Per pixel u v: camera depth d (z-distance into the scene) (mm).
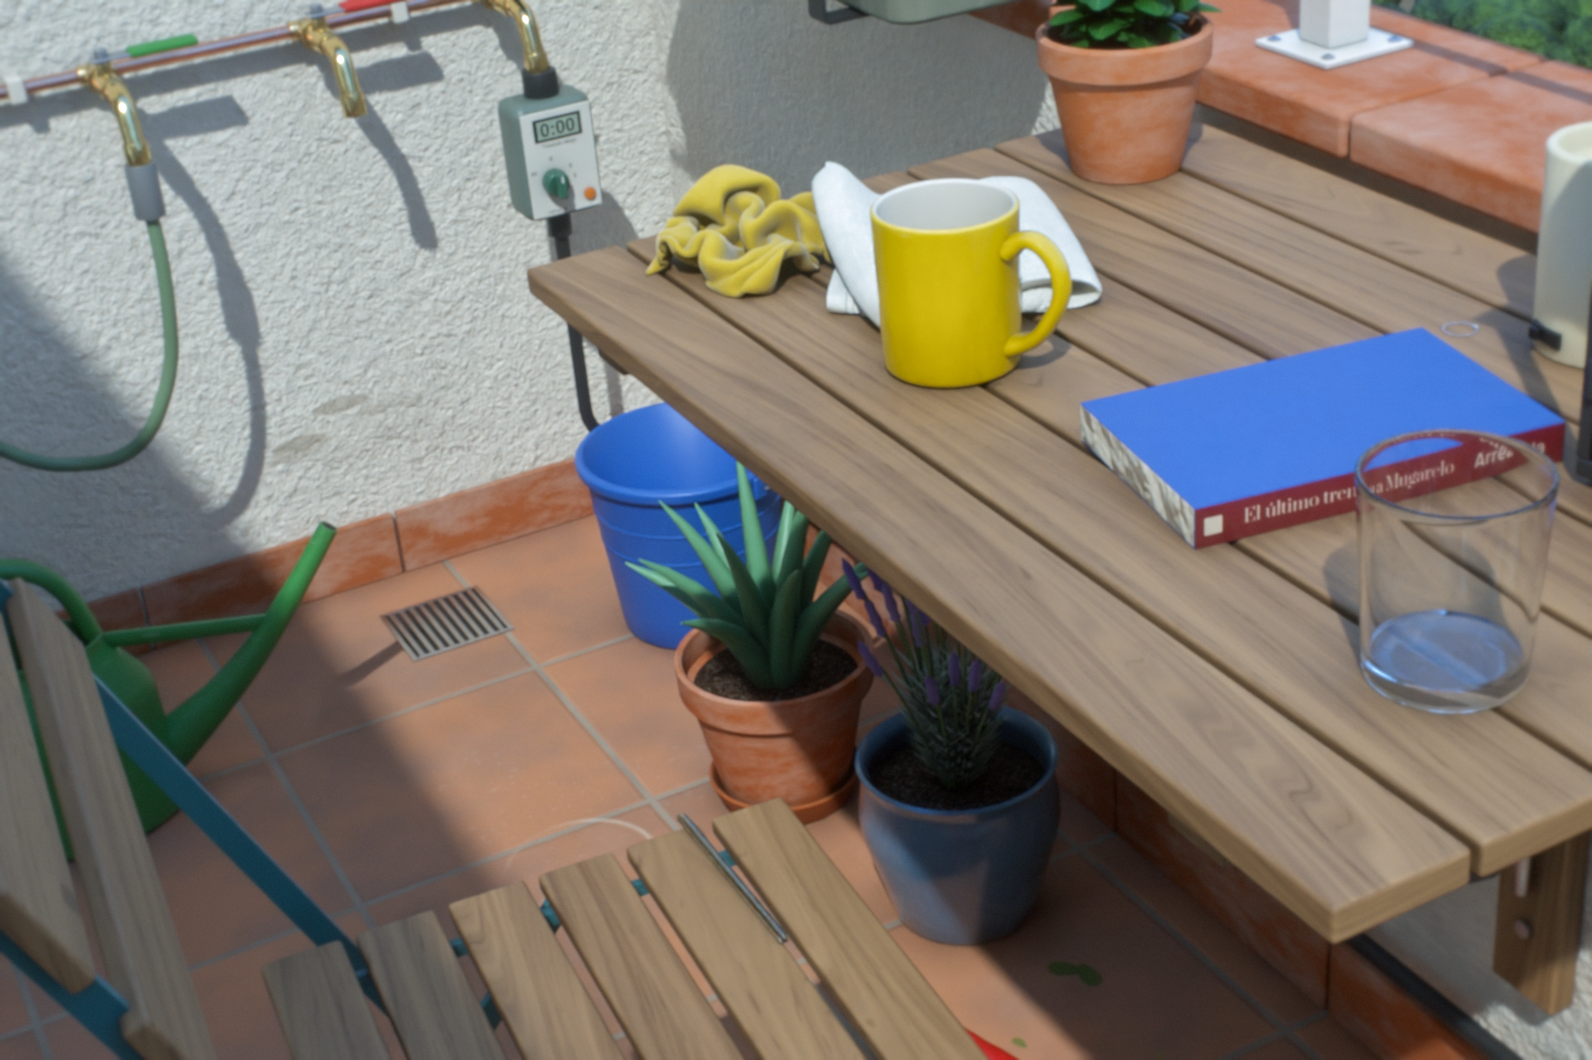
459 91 2488
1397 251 1369
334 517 2618
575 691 2415
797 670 2133
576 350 2499
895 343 1252
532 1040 1220
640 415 2529
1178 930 1984
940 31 1994
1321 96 1543
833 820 2171
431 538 2678
